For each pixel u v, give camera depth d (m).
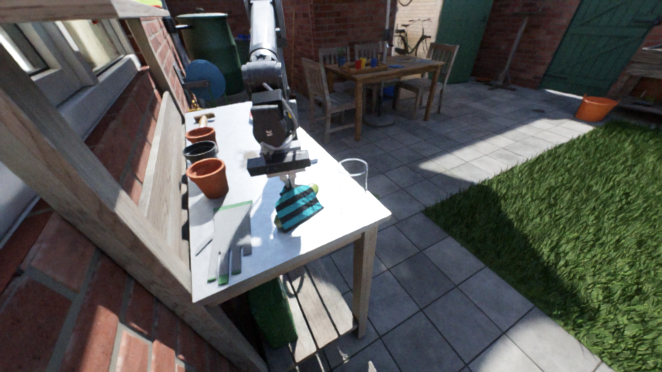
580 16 3.476
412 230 1.684
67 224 0.280
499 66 4.620
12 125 0.215
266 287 0.789
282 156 0.447
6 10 0.170
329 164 0.788
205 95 2.204
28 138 0.224
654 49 2.662
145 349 0.336
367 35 3.564
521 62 4.282
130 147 0.540
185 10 4.690
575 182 2.056
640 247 1.483
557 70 3.885
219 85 2.214
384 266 1.460
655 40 2.973
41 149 0.233
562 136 2.750
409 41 6.326
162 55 1.595
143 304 0.370
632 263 1.414
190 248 0.528
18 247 0.240
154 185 0.503
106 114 0.563
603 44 3.370
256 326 1.208
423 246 1.569
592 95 3.636
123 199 0.329
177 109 1.159
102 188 0.290
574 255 1.474
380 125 3.127
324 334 0.989
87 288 0.279
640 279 1.297
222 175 0.636
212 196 0.653
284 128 0.405
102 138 0.448
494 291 1.311
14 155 0.226
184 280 0.434
